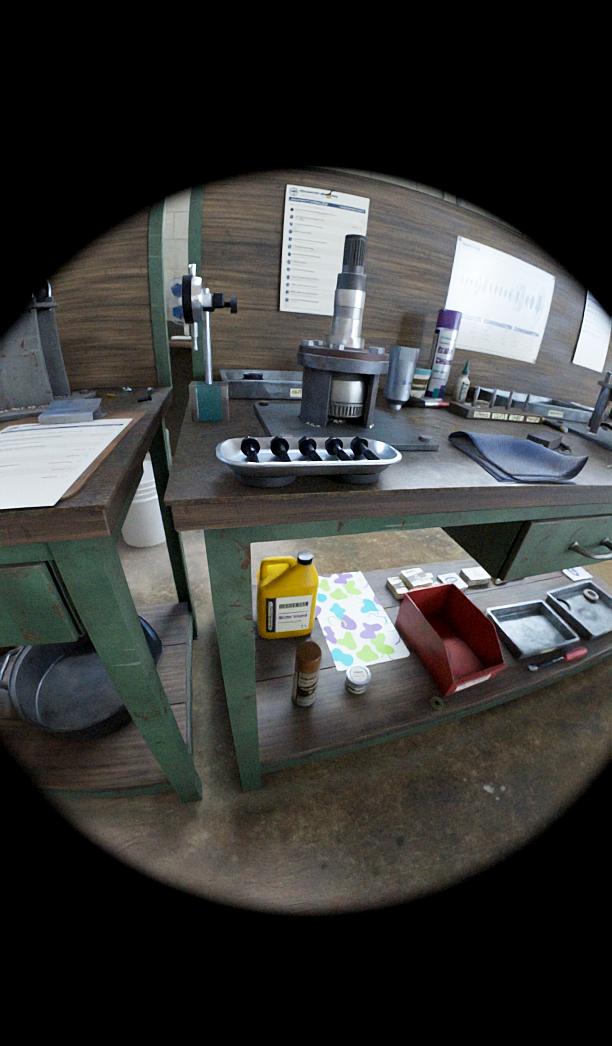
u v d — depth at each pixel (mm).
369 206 680
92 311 630
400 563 1728
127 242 571
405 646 1069
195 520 310
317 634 1083
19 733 691
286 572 955
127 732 757
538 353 1023
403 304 841
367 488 342
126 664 427
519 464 452
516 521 510
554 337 1001
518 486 395
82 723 752
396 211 698
